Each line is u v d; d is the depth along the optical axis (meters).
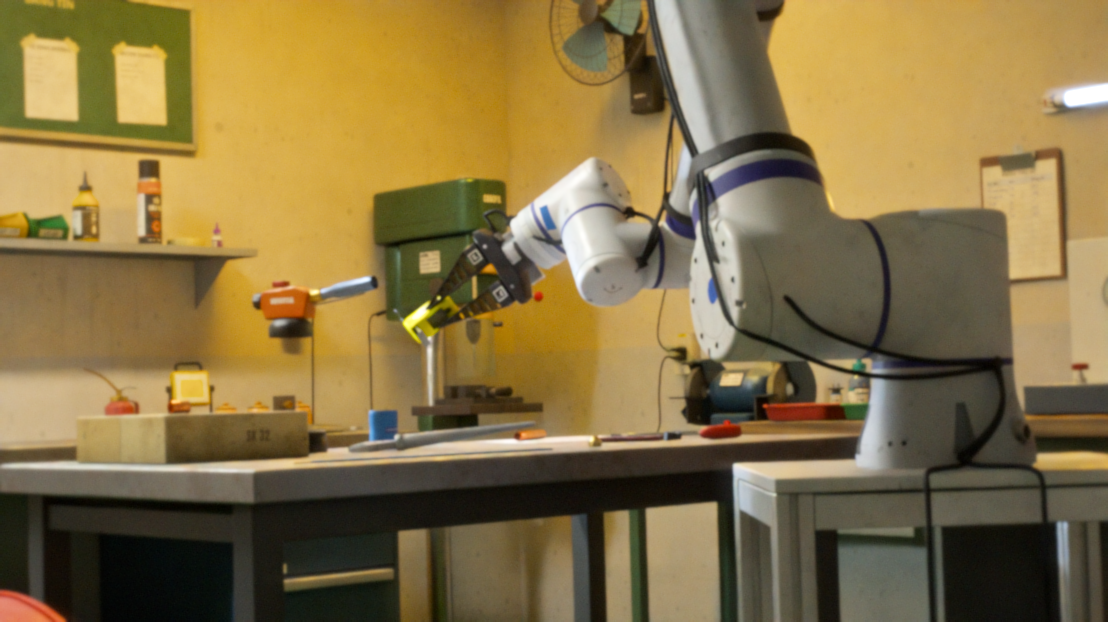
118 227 4.832
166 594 4.445
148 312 4.880
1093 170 4.254
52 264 4.692
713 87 2.036
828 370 4.839
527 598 5.731
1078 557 2.147
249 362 5.095
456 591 5.570
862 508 1.792
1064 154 4.313
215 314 5.026
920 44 4.628
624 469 2.417
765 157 1.948
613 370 5.453
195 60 5.005
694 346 5.170
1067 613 2.156
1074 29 4.296
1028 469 1.791
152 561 4.498
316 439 2.624
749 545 2.146
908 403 1.932
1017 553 4.059
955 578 3.887
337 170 5.347
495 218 5.091
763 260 1.864
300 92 5.270
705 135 2.021
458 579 5.578
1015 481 1.792
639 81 5.301
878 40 4.728
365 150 5.423
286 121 5.230
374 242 5.361
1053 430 3.592
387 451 2.617
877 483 1.791
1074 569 2.146
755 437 2.793
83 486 2.306
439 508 2.263
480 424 5.676
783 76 4.969
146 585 4.518
